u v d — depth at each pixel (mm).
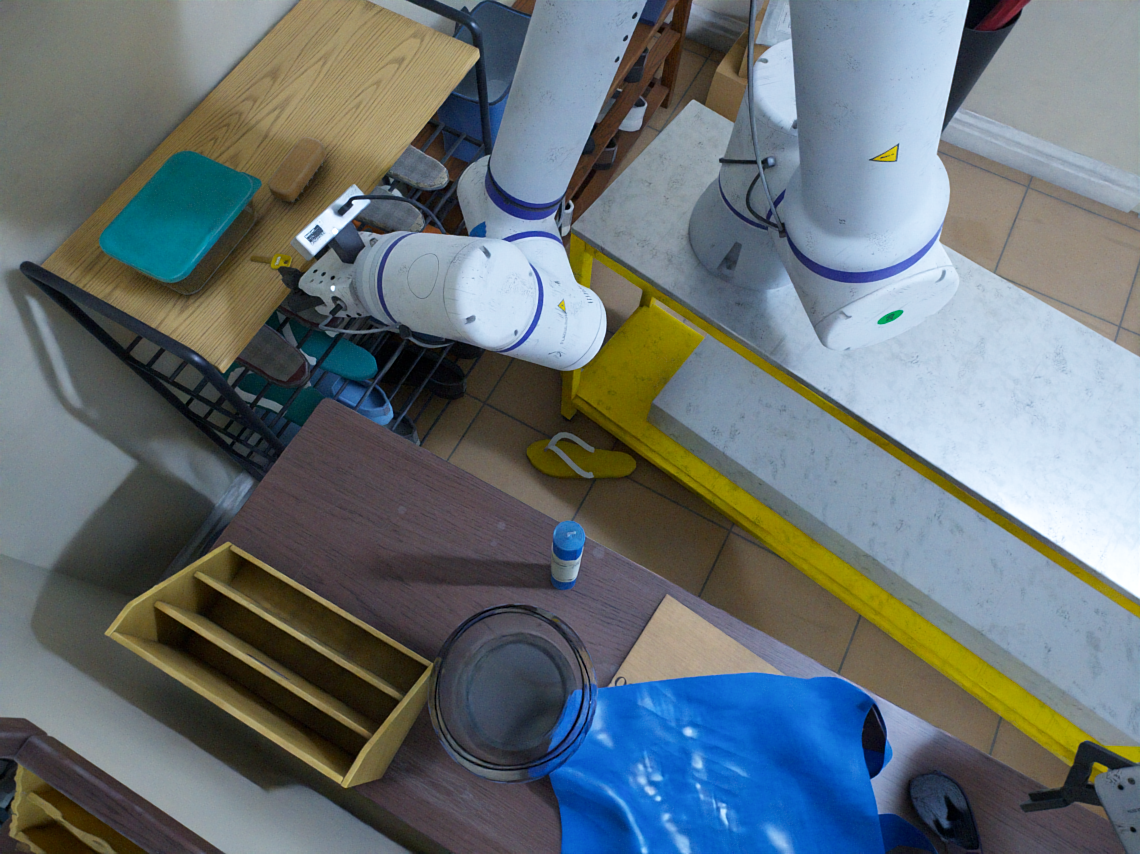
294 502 905
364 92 1062
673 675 833
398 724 734
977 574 1441
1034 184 2120
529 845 772
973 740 1564
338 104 1053
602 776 766
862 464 1523
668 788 788
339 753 753
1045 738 1442
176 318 919
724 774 793
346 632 841
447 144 1532
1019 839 783
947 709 1586
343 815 805
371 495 910
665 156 1192
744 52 2022
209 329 914
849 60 515
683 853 766
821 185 677
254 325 919
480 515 903
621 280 1976
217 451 1528
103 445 1227
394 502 907
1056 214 2081
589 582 875
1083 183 2078
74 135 931
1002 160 2138
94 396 1159
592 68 639
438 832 775
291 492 910
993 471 999
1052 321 1089
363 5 1127
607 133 1836
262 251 958
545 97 668
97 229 966
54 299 971
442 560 882
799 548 1557
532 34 642
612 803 755
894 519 1480
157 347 1232
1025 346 1072
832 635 1639
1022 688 1461
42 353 1037
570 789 761
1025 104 1992
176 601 772
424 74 1077
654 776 792
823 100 568
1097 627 1408
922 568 1444
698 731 810
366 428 943
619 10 595
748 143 916
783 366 1055
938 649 1485
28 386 1042
